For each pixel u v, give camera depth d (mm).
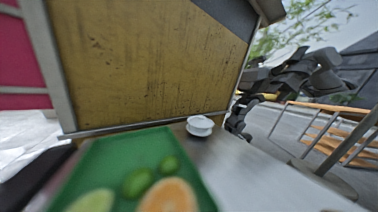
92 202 106
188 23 371
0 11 176
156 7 300
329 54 294
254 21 577
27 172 147
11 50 199
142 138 253
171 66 398
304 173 693
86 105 296
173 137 252
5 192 121
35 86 232
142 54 327
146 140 246
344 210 138
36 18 194
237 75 696
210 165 192
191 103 544
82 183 135
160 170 160
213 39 463
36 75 227
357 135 573
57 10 210
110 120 349
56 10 209
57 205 105
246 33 578
